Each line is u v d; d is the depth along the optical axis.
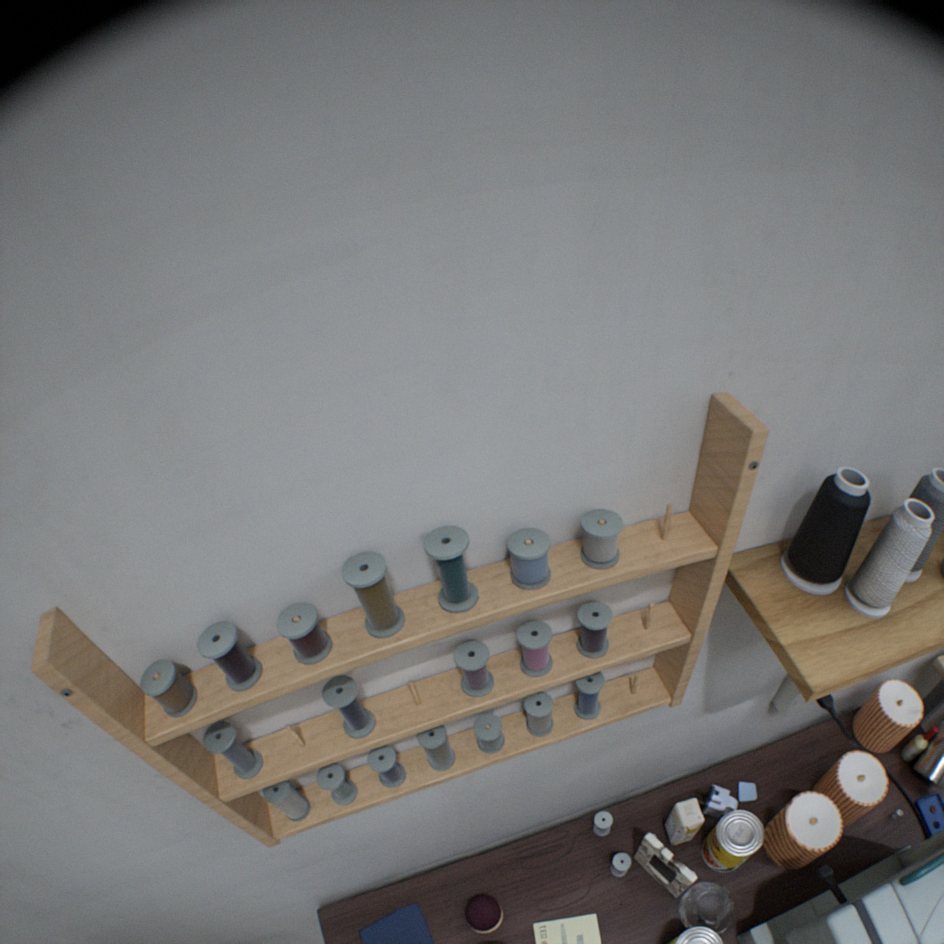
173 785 0.513
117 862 0.599
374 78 0.123
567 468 0.361
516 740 0.607
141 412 0.223
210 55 0.091
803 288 0.266
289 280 0.198
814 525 0.424
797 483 0.438
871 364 0.331
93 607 0.309
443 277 0.222
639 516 0.423
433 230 0.198
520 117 0.155
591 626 0.469
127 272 0.160
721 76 0.139
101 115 0.093
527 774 0.785
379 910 0.925
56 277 0.144
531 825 0.982
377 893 0.938
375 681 0.494
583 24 0.113
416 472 0.326
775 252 0.240
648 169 0.188
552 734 0.608
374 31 0.103
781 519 0.477
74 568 0.279
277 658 0.391
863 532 0.506
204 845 0.641
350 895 0.990
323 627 0.400
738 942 0.860
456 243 0.207
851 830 0.922
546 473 0.359
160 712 0.380
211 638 0.347
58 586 0.283
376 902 0.931
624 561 0.408
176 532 0.294
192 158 0.129
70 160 0.103
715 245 0.233
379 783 0.596
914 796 0.937
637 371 0.304
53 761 0.410
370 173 0.164
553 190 0.192
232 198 0.153
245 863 0.725
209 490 0.280
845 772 0.858
